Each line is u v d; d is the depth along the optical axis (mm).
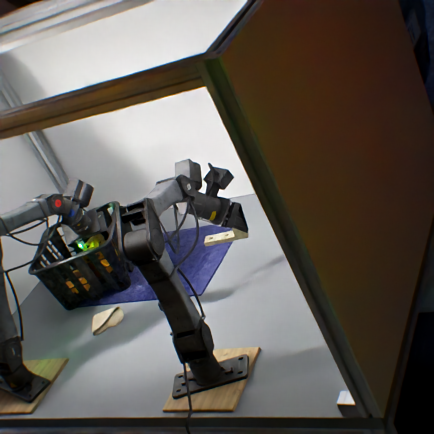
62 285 2286
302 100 1362
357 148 1567
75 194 2201
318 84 1434
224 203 1939
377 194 1634
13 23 2358
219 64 1138
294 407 1612
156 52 2285
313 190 1353
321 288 1342
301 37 1394
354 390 1472
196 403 1736
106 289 2313
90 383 1992
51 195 2139
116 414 1842
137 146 2535
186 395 1770
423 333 2378
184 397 1770
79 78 2448
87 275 2265
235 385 1730
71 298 2319
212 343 1749
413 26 3365
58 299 2319
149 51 2291
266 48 1264
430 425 2083
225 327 1945
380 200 1645
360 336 1448
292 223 1274
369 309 1506
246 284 2066
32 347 2266
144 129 2480
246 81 1189
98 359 2067
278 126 1265
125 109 2458
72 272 2249
